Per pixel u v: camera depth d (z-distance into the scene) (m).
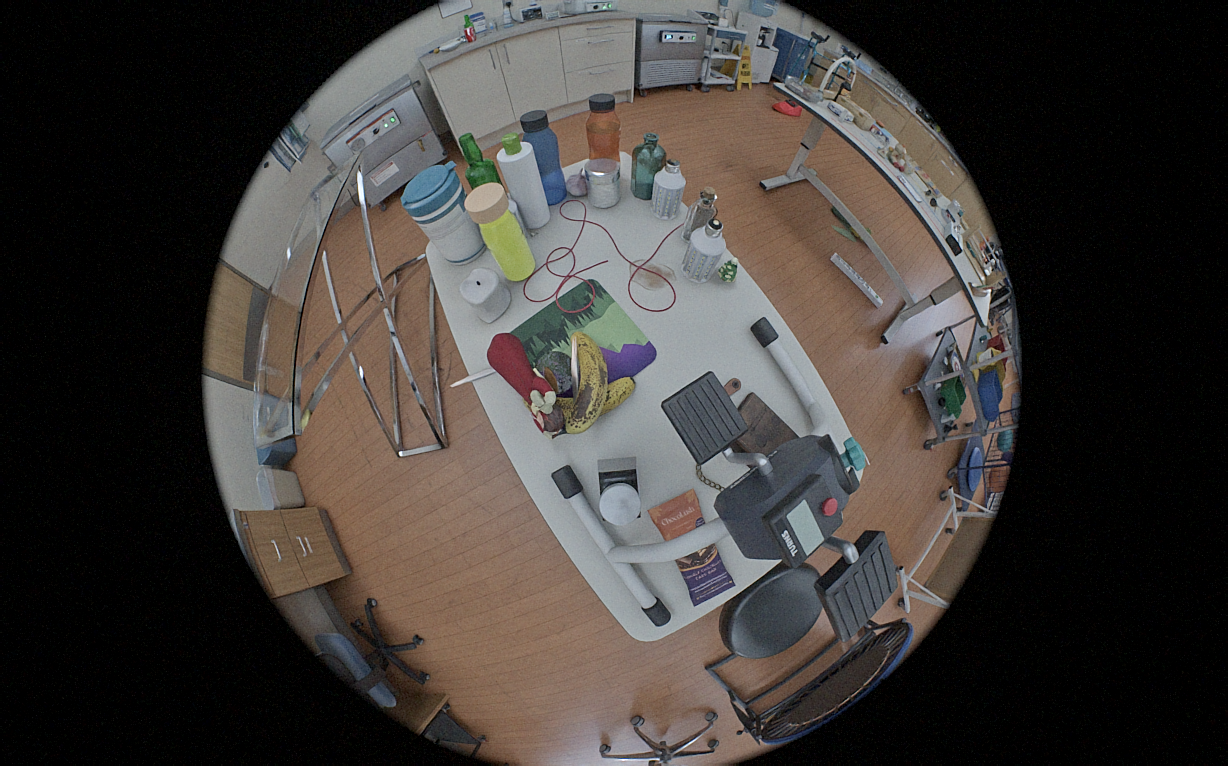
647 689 0.865
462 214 0.432
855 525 1.034
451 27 0.773
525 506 1.117
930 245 1.496
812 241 1.418
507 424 0.464
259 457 0.904
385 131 1.010
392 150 1.184
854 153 1.762
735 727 0.714
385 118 0.930
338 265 1.473
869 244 1.235
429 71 0.827
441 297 0.524
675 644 0.941
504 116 1.446
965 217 1.222
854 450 0.206
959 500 0.961
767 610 0.563
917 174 0.695
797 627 0.536
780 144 1.678
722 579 0.376
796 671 0.800
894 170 0.674
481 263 0.539
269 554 0.473
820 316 1.298
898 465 1.089
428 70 0.816
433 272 0.540
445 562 1.044
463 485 1.136
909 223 1.542
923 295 1.350
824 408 0.459
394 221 1.527
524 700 0.832
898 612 0.818
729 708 0.781
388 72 0.835
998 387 0.566
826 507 0.177
